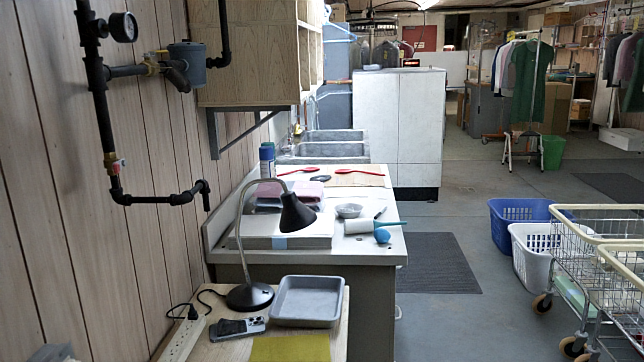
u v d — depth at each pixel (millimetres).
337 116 5222
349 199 1983
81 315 848
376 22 6440
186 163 1362
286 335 1184
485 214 4134
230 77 1408
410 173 4470
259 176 2237
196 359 1103
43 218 748
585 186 4825
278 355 1103
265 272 1538
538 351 2285
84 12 737
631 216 3972
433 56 8469
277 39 1361
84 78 861
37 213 734
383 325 1560
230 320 1223
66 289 805
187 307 1330
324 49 5010
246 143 2079
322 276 1403
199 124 1474
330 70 5073
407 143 4383
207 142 1550
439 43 11842
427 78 4183
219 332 1180
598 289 1947
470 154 6387
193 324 1188
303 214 1232
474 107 7316
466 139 7396
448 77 8559
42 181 746
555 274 2866
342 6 5208
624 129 6854
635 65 5994
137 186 1063
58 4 788
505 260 3250
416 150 4396
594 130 7770
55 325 776
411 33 11830
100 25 746
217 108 1527
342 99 5158
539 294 2783
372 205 1898
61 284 792
